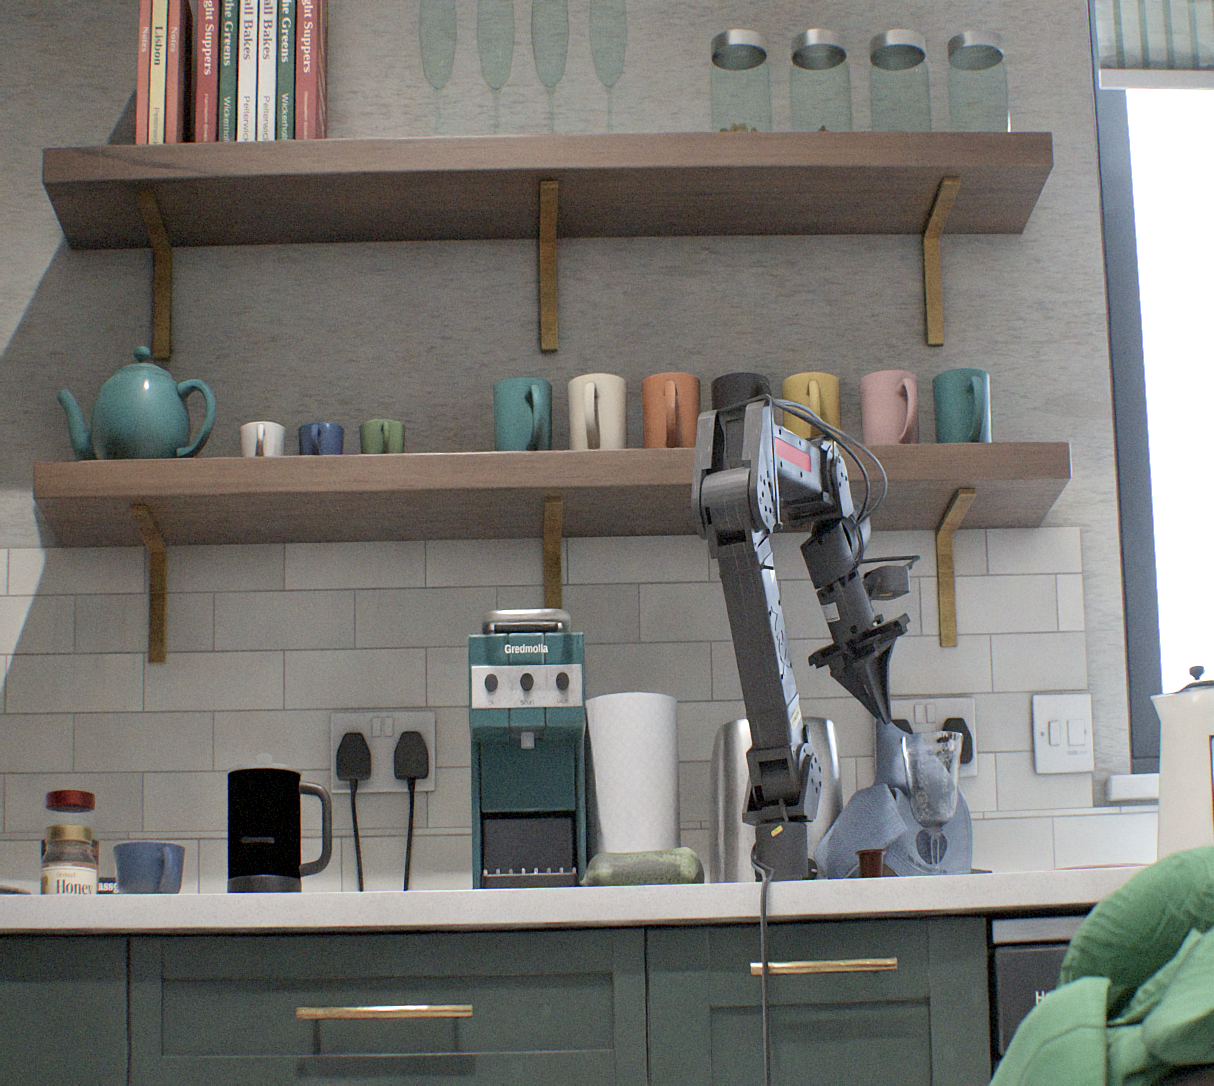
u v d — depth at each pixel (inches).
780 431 116.97
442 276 141.06
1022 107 144.43
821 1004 112.32
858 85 144.19
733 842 121.84
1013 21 145.36
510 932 112.02
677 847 126.27
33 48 142.45
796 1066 111.78
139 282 140.24
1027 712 137.84
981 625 138.59
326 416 139.35
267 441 132.49
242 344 139.87
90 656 136.06
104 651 136.15
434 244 141.37
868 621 122.61
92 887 119.62
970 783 137.00
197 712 135.80
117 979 110.77
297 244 141.03
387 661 136.77
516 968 111.71
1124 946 59.35
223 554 137.40
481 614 137.46
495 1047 111.35
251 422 139.10
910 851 120.05
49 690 135.63
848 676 123.19
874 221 140.69
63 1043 110.14
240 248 140.84
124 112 141.98
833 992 112.13
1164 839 125.59
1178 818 124.85
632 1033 111.42
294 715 136.02
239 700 136.02
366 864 134.77
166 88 134.57
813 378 134.12
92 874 119.73
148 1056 110.23
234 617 136.81
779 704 114.27
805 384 134.13
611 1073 111.07
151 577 136.83
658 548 138.54
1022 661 138.33
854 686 123.22
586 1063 111.10
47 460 138.20
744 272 141.88
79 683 135.77
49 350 139.32
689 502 132.92
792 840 113.78
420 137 132.73
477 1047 111.31
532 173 133.13
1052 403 141.35
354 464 129.44
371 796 135.43
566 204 137.16
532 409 133.19
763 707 114.62
